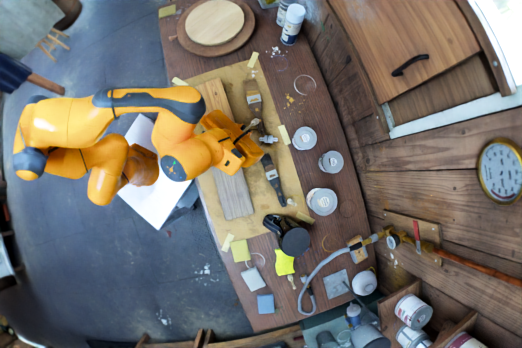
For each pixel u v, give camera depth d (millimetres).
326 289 870
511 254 218
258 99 872
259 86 890
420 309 458
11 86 954
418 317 456
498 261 253
